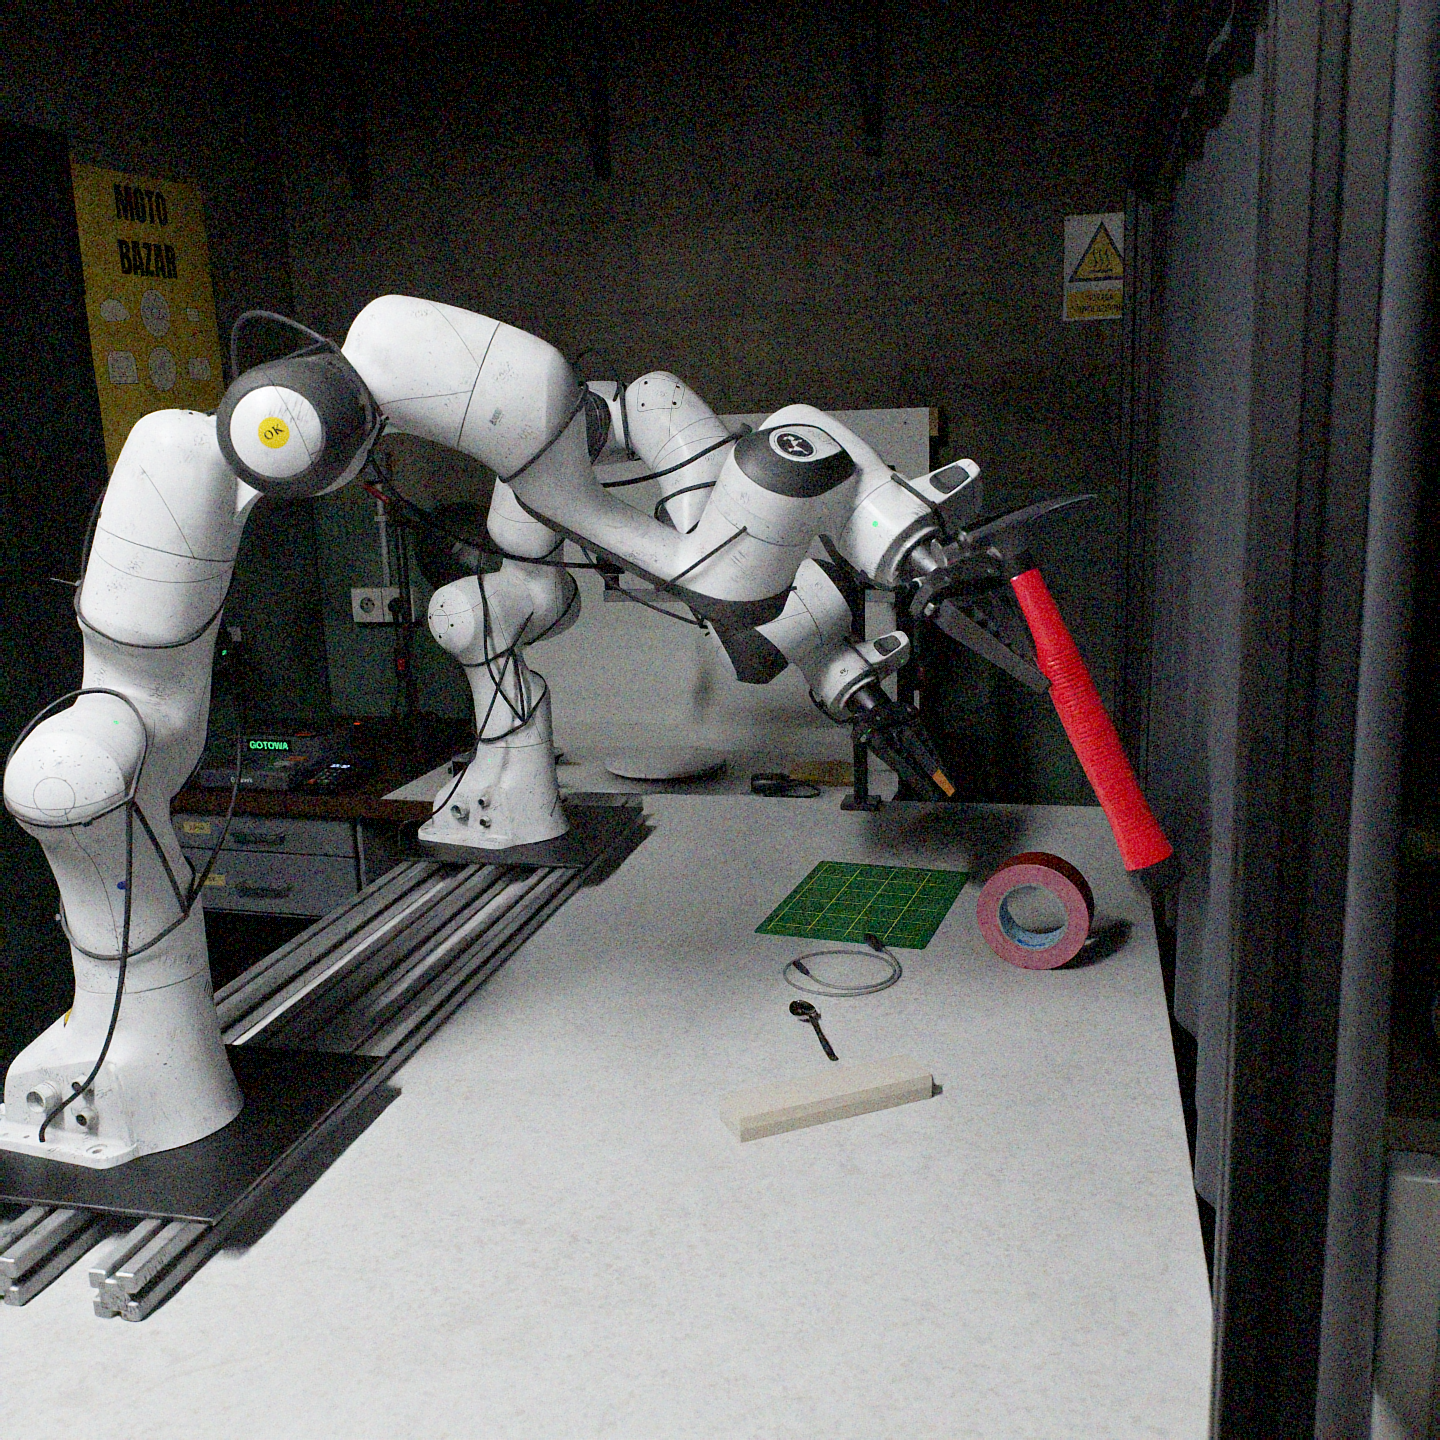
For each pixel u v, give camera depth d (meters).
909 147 3.015
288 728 3.078
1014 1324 1.034
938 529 1.223
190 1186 1.176
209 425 1.156
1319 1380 0.696
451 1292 1.098
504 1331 1.049
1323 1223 0.602
